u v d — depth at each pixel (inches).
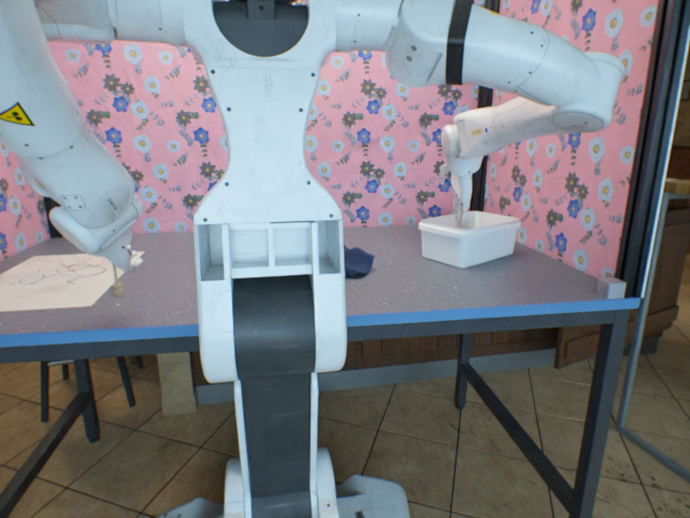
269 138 22.23
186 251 49.52
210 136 56.93
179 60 54.17
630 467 58.73
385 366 76.94
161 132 55.91
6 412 69.76
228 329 22.01
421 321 33.22
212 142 57.16
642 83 34.90
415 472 57.96
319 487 30.84
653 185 33.55
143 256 47.42
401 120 60.17
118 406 71.68
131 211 23.47
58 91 15.31
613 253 38.69
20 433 64.87
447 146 38.96
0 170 46.01
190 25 20.84
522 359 83.36
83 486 55.19
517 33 22.13
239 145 21.98
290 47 22.17
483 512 51.73
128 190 21.25
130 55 53.20
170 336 30.52
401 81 25.44
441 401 73.57
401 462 59.74
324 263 26.13
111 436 64.50
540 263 45.41
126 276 40.72
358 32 23.11
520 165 53.41
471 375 65.82
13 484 44.63
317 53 22.18
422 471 58.13
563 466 58.99
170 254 48.25
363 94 58.55
